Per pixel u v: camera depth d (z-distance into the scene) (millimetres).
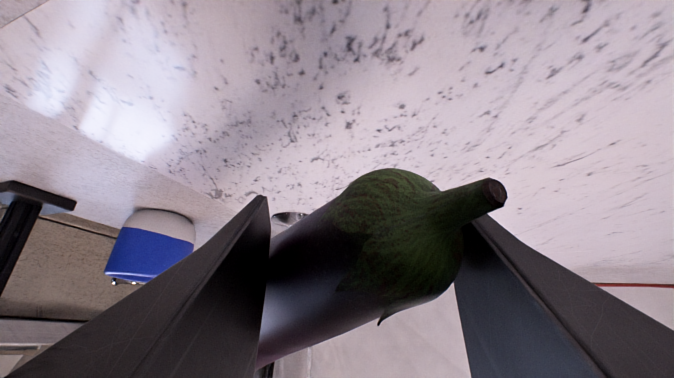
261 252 90
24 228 348
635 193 242
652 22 120
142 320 52
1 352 968
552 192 251
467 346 82
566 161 210
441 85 157
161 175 288
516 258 62
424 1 119
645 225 296
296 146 221
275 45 144
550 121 175
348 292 75
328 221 79
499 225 73
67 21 142
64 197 366
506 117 175
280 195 305
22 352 1007
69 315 614
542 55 137
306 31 135
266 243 95
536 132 185
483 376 73
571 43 130
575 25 123
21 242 345
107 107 198
